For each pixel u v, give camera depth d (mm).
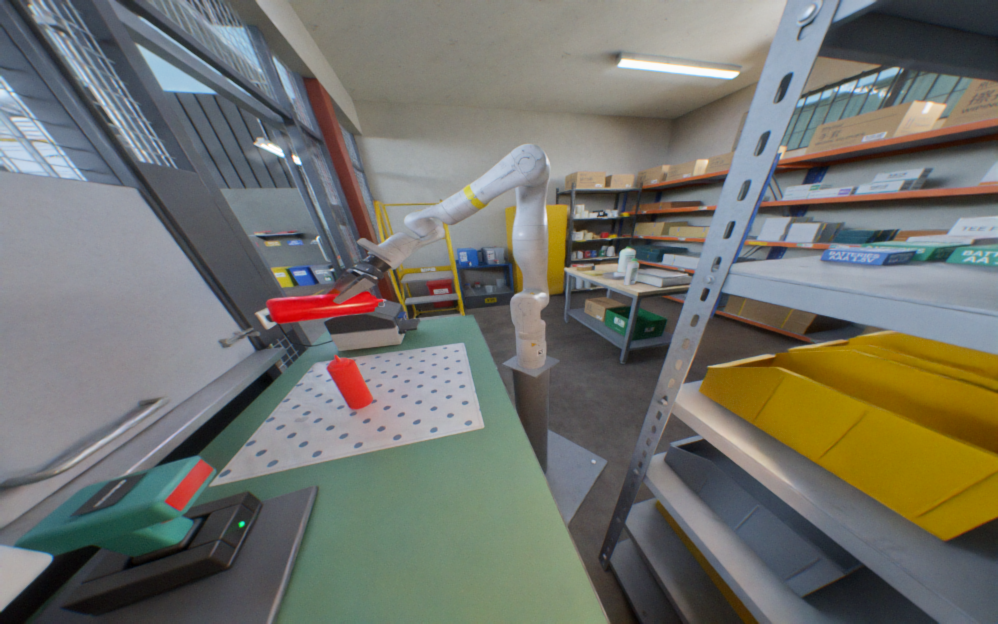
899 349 434
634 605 714
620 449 1311
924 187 1860
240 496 364
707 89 2749
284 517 375
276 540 348
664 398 441
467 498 409
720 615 506
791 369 430
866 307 206
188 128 4286
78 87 496
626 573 779
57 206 448
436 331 1062
